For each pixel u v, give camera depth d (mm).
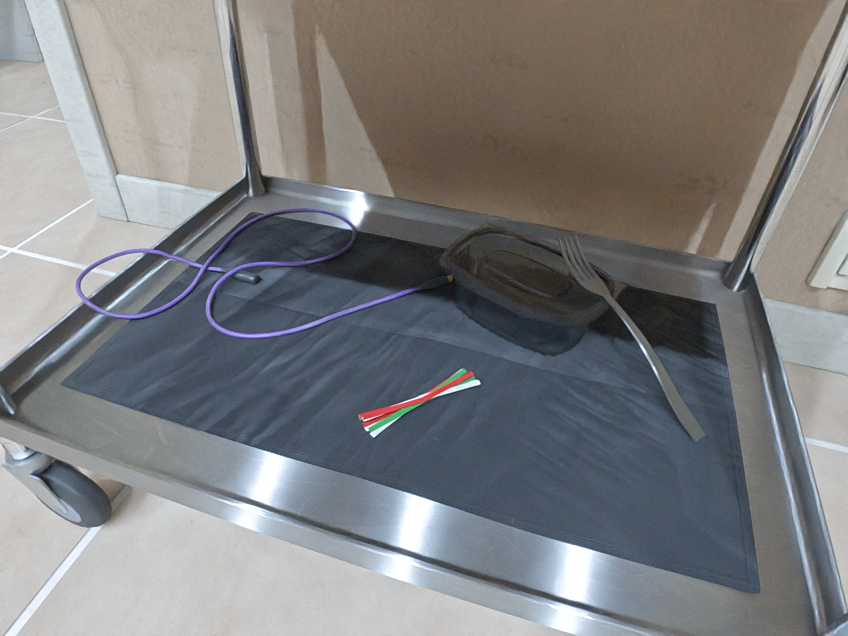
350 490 364
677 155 587
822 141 533
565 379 450
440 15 572
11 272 778
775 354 459
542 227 609
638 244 587
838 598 296
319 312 505
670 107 560
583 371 459
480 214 623
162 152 800
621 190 631
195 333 477
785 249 613
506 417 417
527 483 373
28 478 428
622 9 518
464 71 601
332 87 659
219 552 472
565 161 630
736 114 544
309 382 438
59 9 685
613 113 581
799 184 565
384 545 335
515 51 572
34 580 441
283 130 717
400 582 459
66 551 463
